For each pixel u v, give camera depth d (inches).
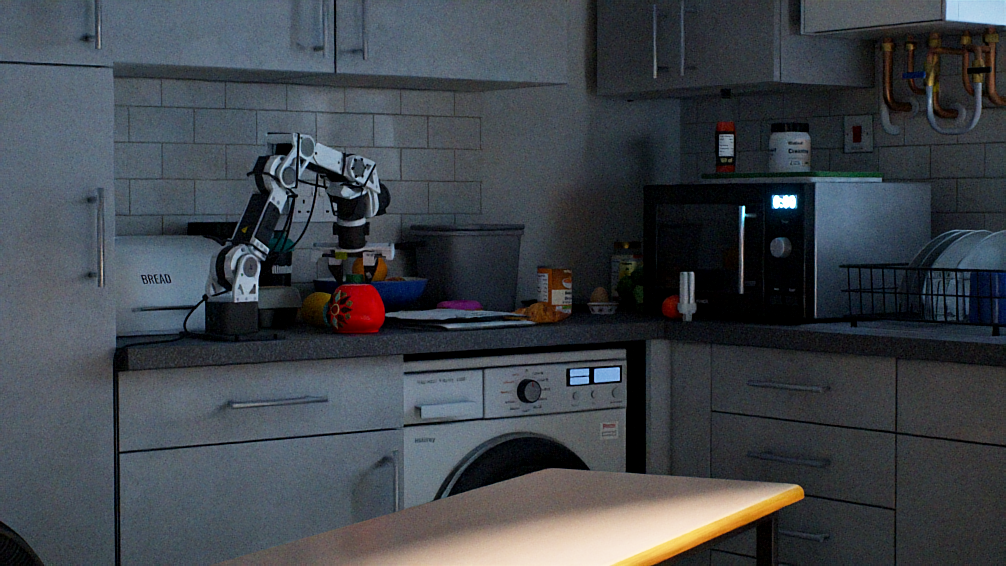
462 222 174.88
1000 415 132.83
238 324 137.32
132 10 140.46
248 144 161.11
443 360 148.48
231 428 135.32
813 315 151.55
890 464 140.92
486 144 176.76
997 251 148.90
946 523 136.88
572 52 182.65
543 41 163.85
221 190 159.68
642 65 176.44
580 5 183.08
